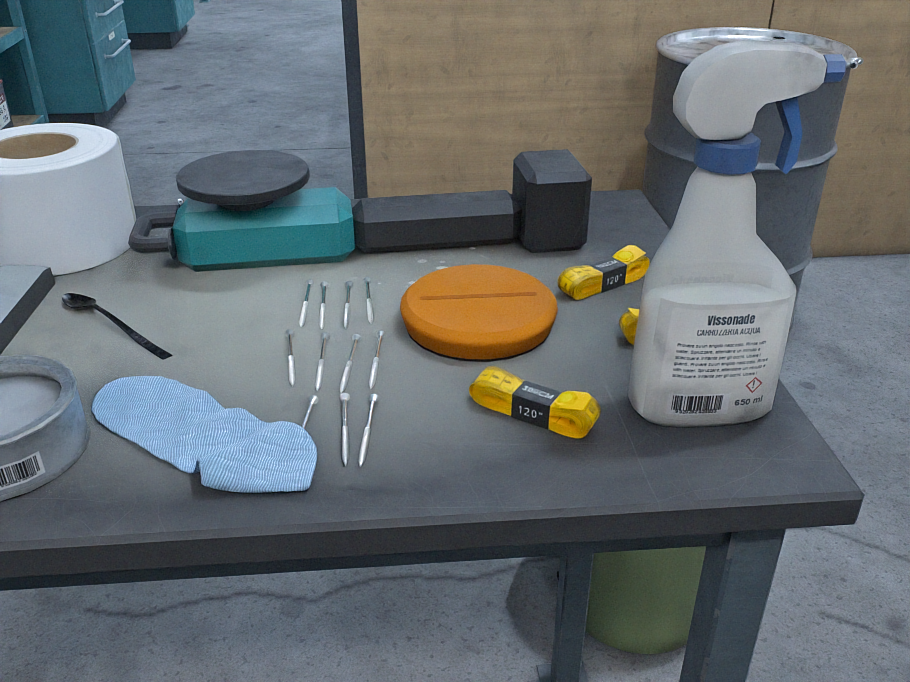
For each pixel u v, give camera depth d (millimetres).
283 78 4755
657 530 566
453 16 2325
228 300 795
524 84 2435
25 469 560
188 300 795
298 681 1429
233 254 827
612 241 904
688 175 2136
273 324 757
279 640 1500
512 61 2399
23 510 554
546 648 1485
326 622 1534
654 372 603
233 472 562
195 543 538
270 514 550
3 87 3767
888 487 1840
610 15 2358
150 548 537
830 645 1489
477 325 701
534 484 574
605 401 656
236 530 539
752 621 666
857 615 1545
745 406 614
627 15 2361
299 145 3778
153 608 1562
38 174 786
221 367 698
